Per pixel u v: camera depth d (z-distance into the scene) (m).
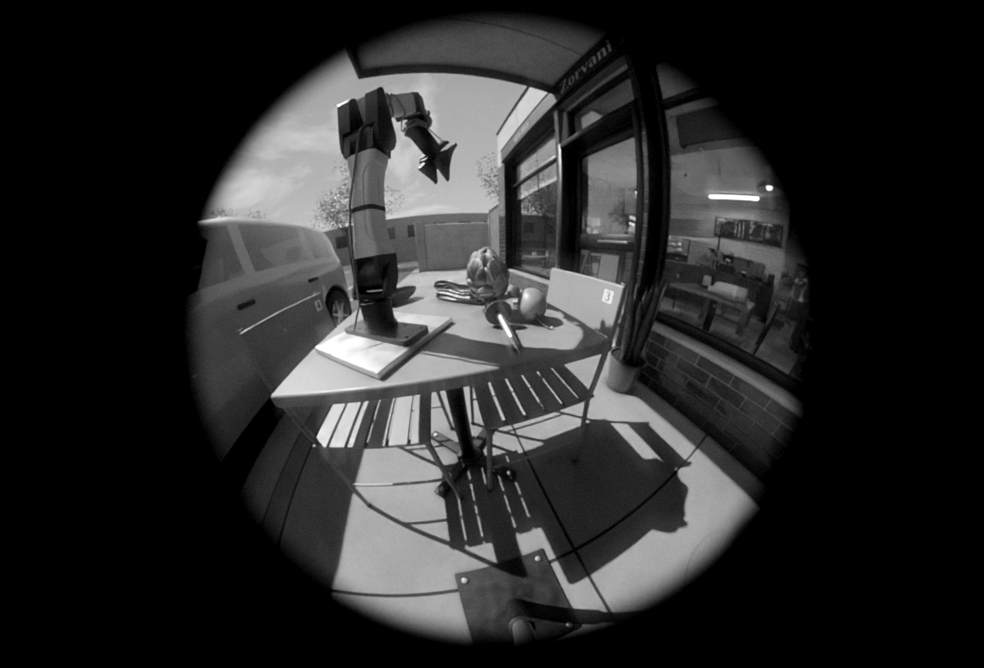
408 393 0.231
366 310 0.294
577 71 0.809
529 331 0.366
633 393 1.116
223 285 0.430
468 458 0.755
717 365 0.658
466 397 1.184
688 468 0.551
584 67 0.728
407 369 0.254
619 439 0.816
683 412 0.853
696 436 0.692
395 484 0.482
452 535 0.461
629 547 0.346
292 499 0.393
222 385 0.370
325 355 0.270
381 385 0.219
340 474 0.406
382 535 0.411
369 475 0.637
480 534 0.472
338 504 0.468
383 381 0.226
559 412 1.044
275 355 0.288
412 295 0.672
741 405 0.503
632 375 1.032
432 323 0.380
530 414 0.515
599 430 0.892
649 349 1.122
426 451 0.809
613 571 0.285
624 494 0.549
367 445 0.396
